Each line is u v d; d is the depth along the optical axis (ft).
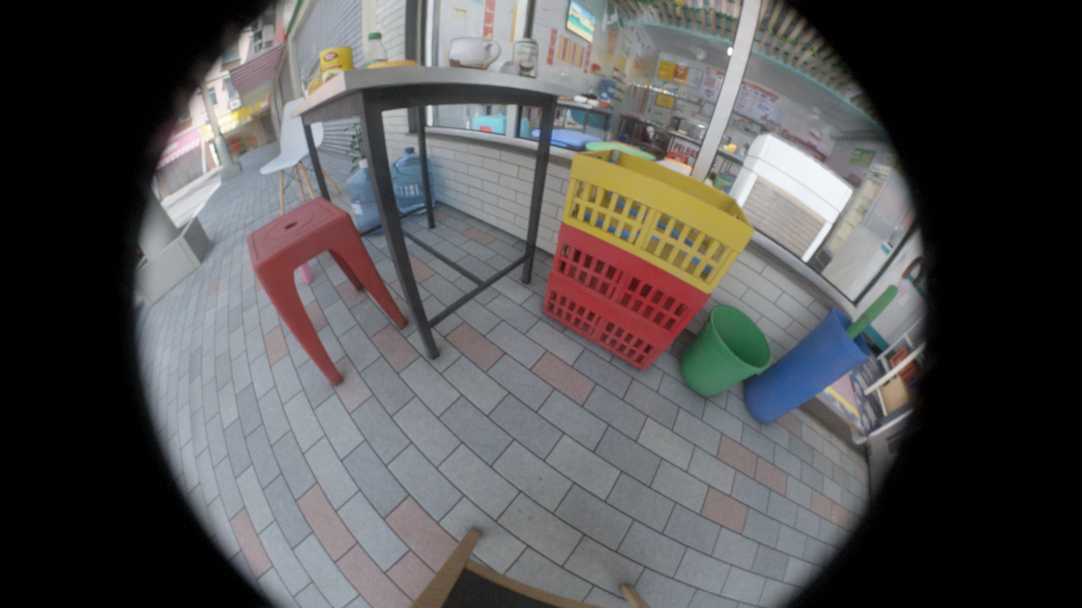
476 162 3.785
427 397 2.103
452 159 4.077
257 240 1.247
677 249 1.614
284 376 1.885
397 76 0.713
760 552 1.017
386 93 0.809
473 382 2.282
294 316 1.418
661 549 1.265
